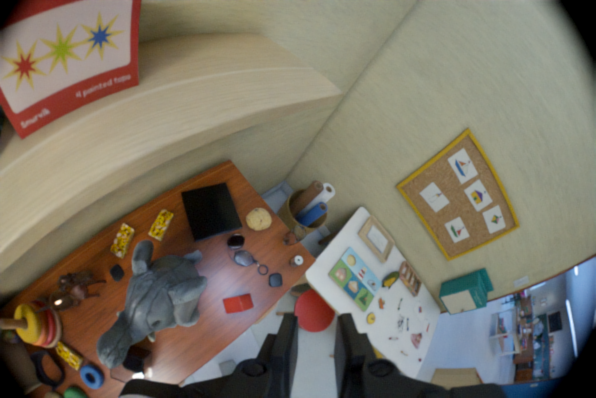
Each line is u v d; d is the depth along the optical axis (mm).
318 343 1145
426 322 951
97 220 345
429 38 523
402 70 695
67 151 77
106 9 52
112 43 78
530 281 482
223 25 242
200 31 224
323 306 1018
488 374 1455
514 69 312
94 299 273
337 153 1180
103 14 53
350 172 1181
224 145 588
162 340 313
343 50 550
